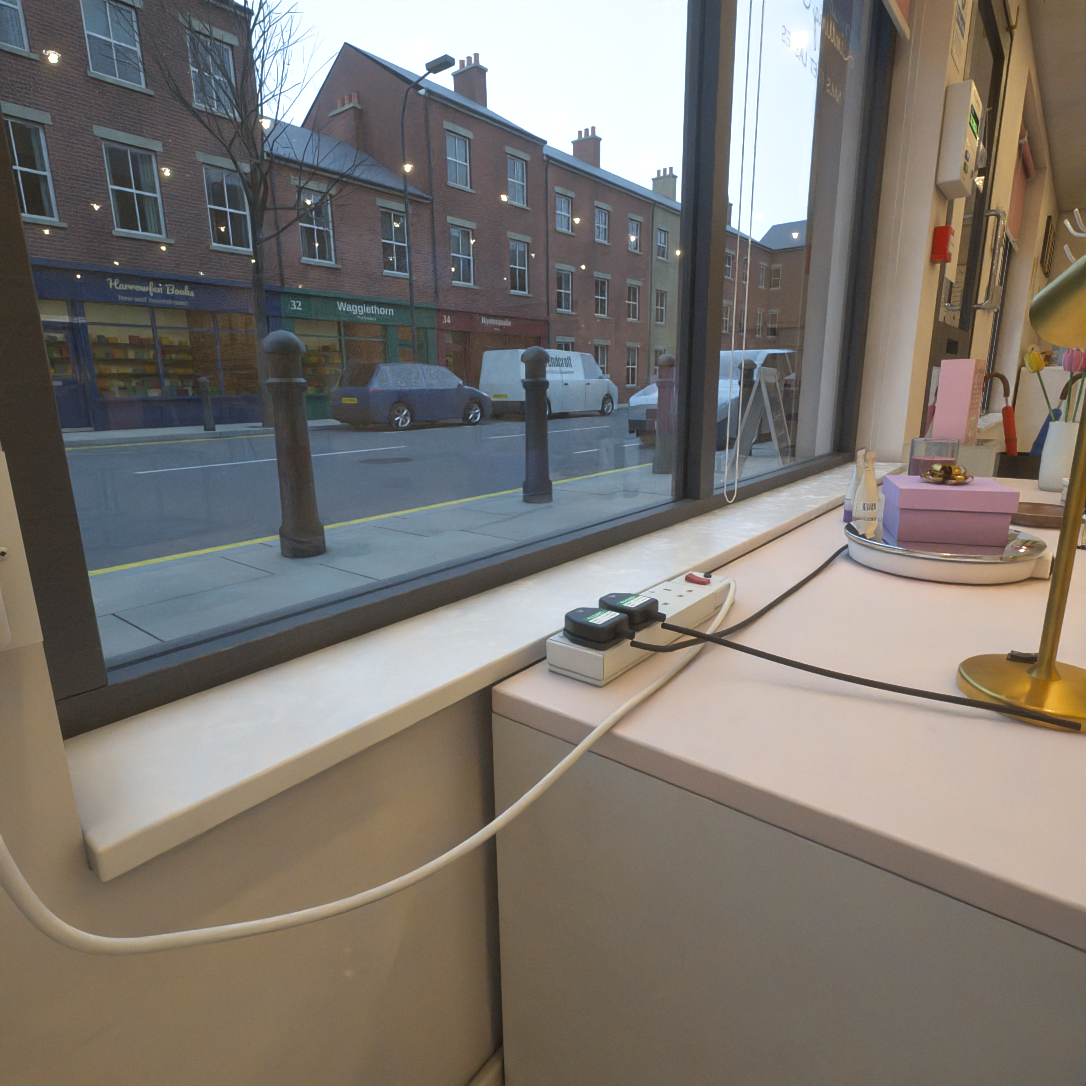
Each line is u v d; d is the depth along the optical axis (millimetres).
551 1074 628
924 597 798
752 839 438
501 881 619
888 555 882
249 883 439
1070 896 334
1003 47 2374
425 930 583
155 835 366
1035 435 4833
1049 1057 349
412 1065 594
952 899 365
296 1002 483
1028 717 497
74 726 459
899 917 386
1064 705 497
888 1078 410
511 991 643
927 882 372
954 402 1340
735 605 777
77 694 459
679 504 1157
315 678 545
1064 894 335
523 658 607
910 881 379
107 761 426
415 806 551
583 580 809
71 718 457
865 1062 418
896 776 437
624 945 533
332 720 475
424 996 594
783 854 426
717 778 446
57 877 348
